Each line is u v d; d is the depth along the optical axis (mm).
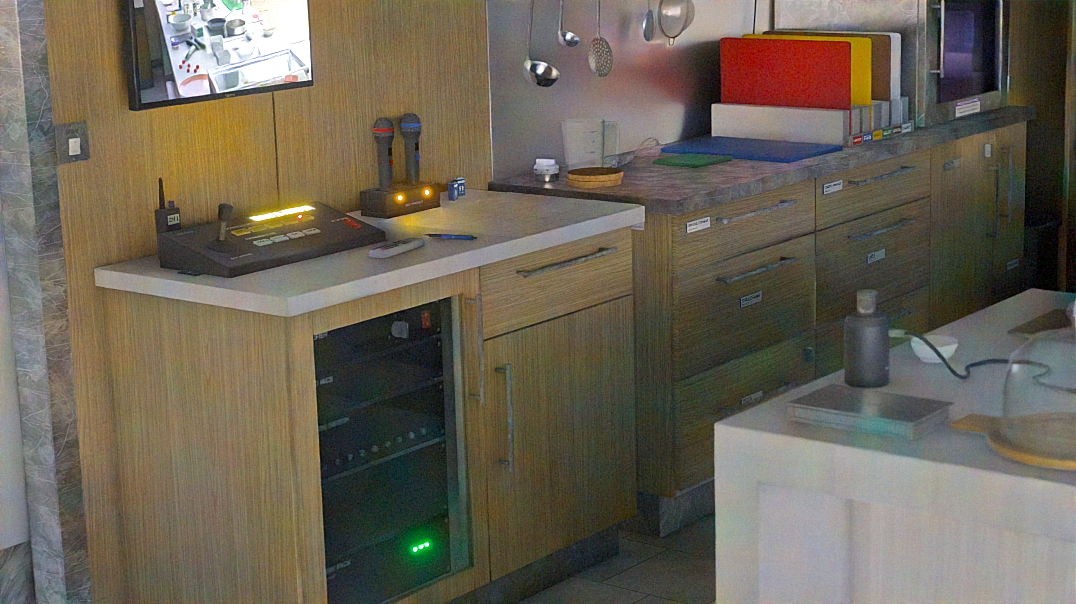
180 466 4251
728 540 2968
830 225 5599
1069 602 2942
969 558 3035
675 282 5019
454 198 5023
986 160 6354
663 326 5055
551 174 5270
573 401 4746
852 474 2809
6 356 4265
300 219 4460
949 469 2709
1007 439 2773
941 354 3095
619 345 4873
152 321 4220
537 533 4689
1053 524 2626
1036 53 7251
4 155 4159
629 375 4922
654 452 5149
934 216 6106
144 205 4375
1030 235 7398
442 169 5160
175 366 4200
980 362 3222
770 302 5384
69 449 4275
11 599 4344
